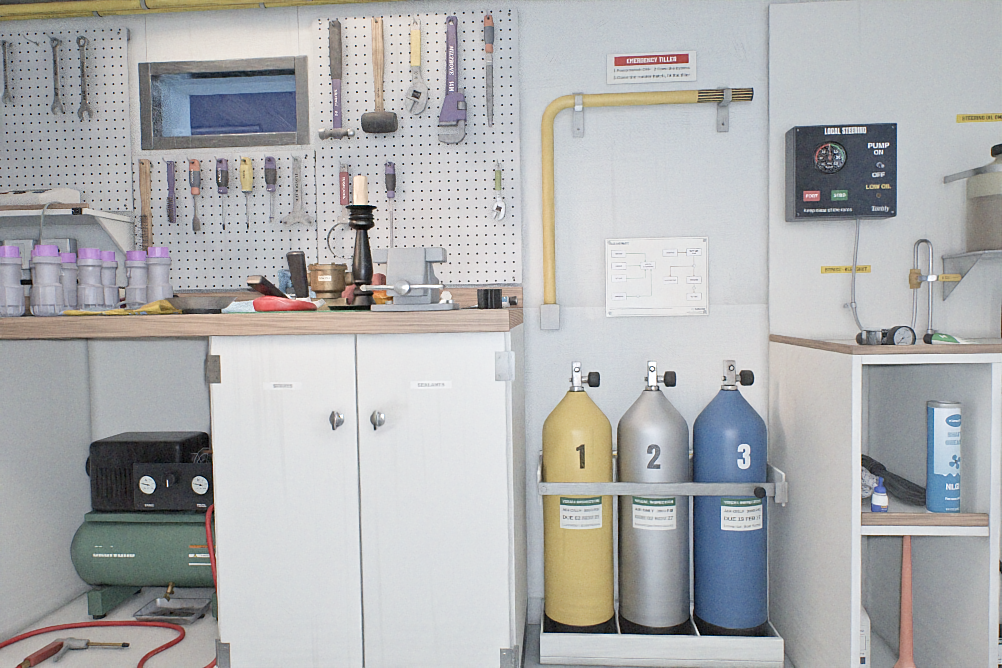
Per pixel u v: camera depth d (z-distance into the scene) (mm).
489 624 1482
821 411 1579
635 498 1822
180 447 1888
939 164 1905
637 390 2007
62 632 1827
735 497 1787
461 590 1484
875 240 1926
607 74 1973
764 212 1960
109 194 2082
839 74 1914
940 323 1922
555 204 2003
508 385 1474
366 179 1629
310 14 2033
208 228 2064
